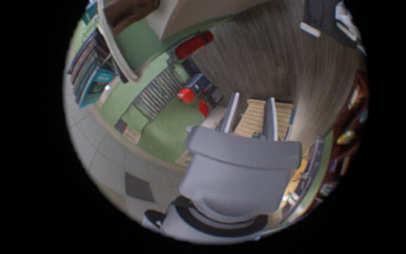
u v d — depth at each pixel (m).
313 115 0.880
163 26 0.232
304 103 0.927
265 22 0.650
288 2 0.338
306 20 0.283
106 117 0.883
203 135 0.066
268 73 1.086
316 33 0.277
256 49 0.957
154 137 1.757
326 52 0.351
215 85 2.192
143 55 0.304
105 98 0.890
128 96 1.360
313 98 0.762
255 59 1.069
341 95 0.324
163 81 1.741
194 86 1.935
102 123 0.724
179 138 2.242
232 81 1.697
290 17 0.441
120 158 0.646
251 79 1.366
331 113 0.547
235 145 0.057
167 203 0.485
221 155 0.053
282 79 0.992
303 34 0.461
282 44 0.702
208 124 2.577
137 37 0.264
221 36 1.106
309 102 0.846
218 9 0.357
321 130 0.827
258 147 0.052
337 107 0.420
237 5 0.402
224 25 0.948
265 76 1.153
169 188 0.966
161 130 1.905
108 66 0.216
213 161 0.052
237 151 0.053
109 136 0.753
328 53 0.334
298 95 0.942
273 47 0.798
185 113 2.379
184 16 0.245
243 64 1.254
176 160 2.115
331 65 0.358
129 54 0.254
